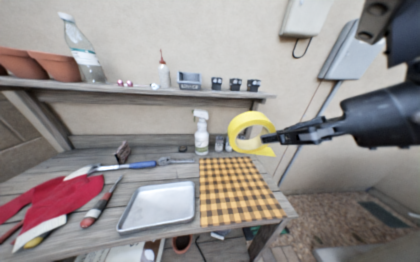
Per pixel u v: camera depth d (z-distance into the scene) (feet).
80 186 1.505
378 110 0.418
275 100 2.392
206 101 2.096
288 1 1.661
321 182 4.296
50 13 1.472
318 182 4.274
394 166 4.226
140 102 1.964
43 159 2.180
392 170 4.350
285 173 3.635
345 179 4.364
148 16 1.553
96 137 2.188
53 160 1.965
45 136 2.189
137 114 2.179
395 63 0.424
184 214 1.300
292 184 4.146
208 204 1.416
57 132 2.002
